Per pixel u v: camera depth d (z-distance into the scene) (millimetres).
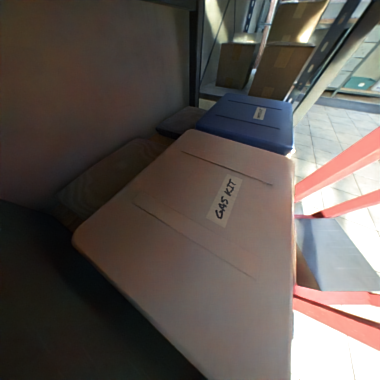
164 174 201
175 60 462
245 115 346
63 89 237
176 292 110
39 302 90
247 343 92
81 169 325
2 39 168
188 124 456
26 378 56
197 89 574
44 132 238
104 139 346
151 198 170
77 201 239
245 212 160
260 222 151
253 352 90
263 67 490
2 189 221
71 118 265
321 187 333
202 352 90
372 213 791
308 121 1609
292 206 166
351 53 311
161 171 205
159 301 106
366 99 2157
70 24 214
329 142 1301
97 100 294
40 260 128
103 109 313
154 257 127
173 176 198
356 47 302
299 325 486
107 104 317
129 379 79
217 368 85
